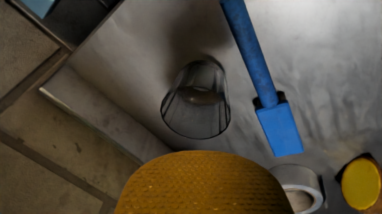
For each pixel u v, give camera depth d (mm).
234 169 168
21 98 369
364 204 420
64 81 385
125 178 443
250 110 414
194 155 181
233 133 454
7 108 351
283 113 363
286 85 374
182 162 174
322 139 433
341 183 465
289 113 362
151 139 472
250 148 473
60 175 366
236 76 376
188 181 155
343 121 402
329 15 302
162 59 375
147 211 132
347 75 350
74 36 500
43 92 355
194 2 315
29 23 434
